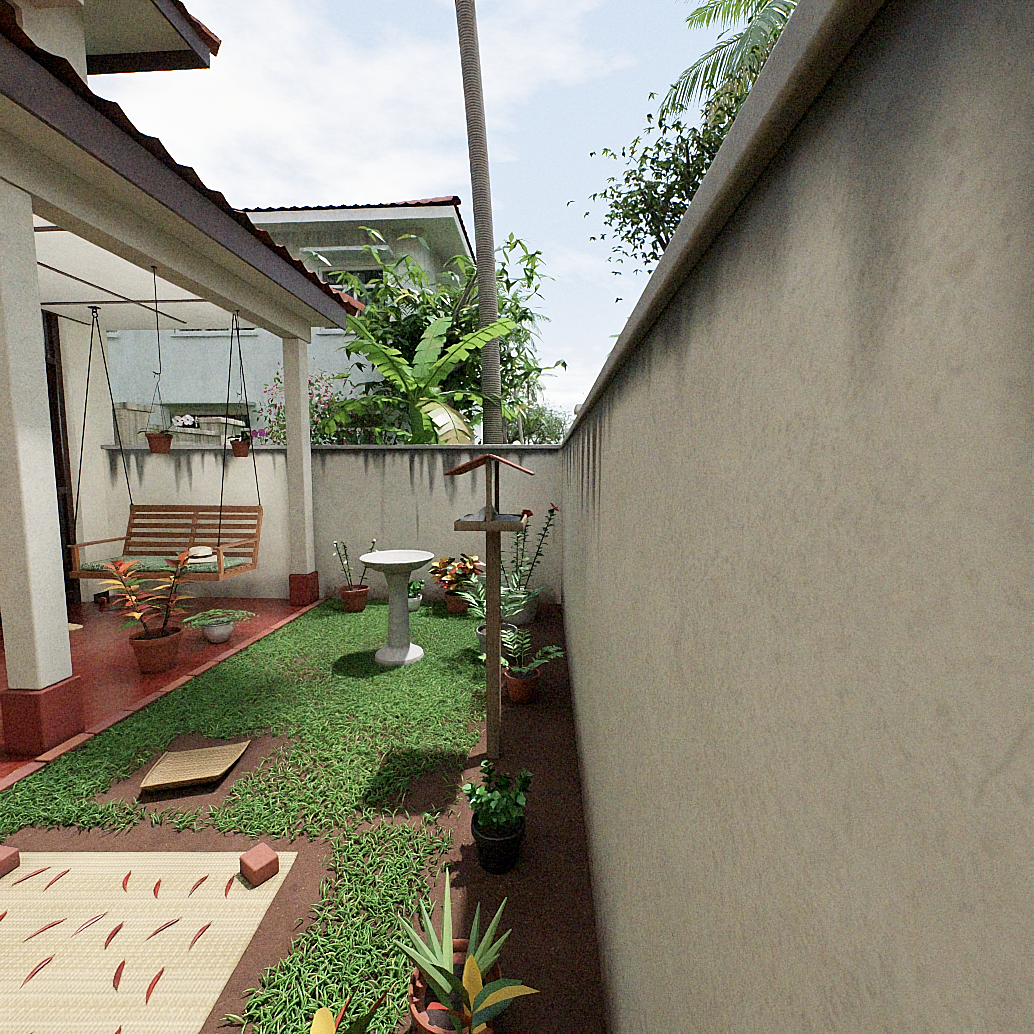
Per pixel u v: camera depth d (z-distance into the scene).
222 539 4.967
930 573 0.191
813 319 0.276
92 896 1.496
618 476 1.023
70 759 2.193
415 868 1.588
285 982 1.236
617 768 1.005
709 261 0.453
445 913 1.148
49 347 4.536
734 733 0.386
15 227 2.102
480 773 2.112
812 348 0.277
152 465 4.941
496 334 6.191
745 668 0.366
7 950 1.327
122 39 5.250
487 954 1.078
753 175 0.347
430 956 1.090
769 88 0.289
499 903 1.477
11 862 1.586
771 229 0.327
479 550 4.807
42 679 2.230
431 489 4.781
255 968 1.283
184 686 2.925
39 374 2.206
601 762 1.288
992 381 0.165
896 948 0.207
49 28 4.405
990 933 0.164
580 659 2.090
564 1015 1.174
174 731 2.391
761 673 0.339
